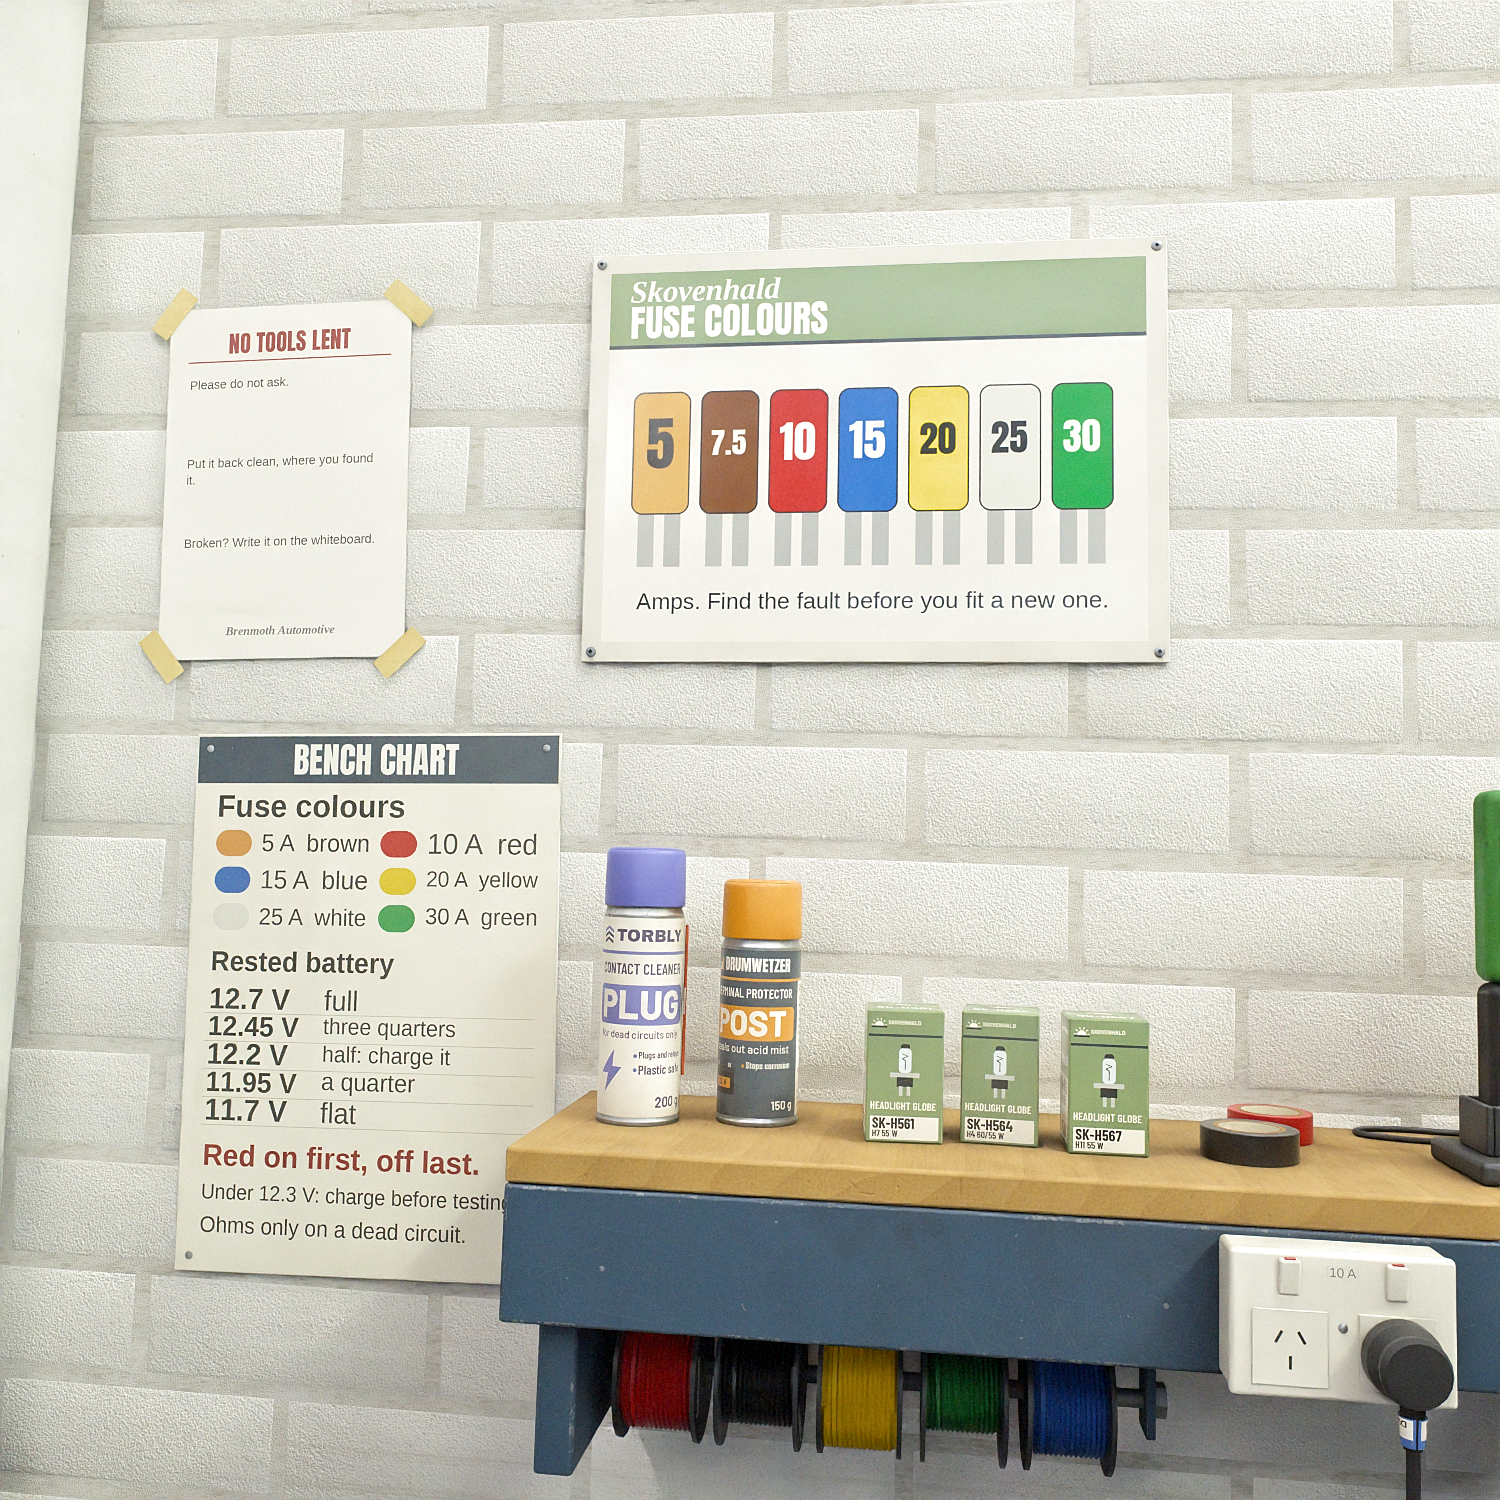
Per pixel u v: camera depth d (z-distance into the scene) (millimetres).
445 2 1154
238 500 1133
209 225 1164
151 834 1122
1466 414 1026
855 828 1052
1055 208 1077
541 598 1098
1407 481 1027
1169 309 1060
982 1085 893
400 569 1111
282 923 1096
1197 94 1072
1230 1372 748
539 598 1099
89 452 1157
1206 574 1037
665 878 933
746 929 937
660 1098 921
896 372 1073
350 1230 1067
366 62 1158
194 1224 1083
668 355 1097
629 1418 896
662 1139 875
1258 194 1059
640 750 1078
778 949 937
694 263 1101
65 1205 1101
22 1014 1121
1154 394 1048
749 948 936
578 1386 850
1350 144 1053
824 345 1082
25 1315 1097
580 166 1127
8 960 1098
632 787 1076
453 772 1090
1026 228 1077
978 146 1088
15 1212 1106
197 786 1115
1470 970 990
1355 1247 763
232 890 1103
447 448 1119
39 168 1118
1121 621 1036
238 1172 1082
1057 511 1049
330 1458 1058
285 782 1106
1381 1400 736
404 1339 1059
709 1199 823
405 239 1139
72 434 1160
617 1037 922
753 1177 821
